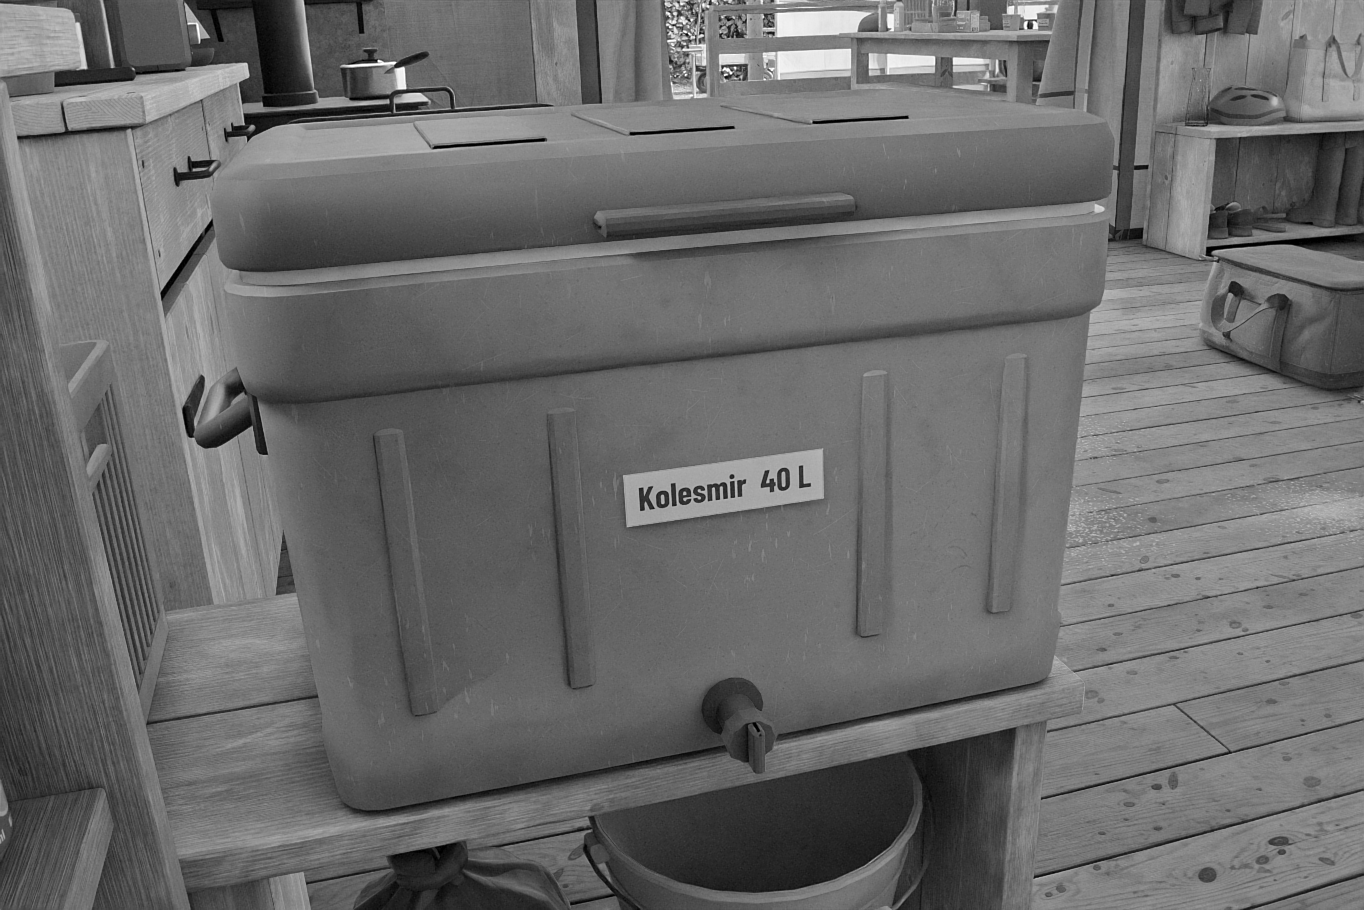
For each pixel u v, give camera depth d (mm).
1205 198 4139
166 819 676
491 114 931
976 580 827
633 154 660
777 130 693
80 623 606
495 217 645
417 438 681
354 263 633
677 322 692
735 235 696
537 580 734
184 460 1163
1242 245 4454
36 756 621
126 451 934
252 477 1682
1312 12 4372
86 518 594
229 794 790
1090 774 1425
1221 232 4213
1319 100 4215
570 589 735
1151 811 1352
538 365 679
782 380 732
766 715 767
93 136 1048
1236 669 1632
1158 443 2485
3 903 546
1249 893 1216
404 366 657
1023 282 746
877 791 1096
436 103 3762
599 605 752
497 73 3785
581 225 659
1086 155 731
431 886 936
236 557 1427
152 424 1143
